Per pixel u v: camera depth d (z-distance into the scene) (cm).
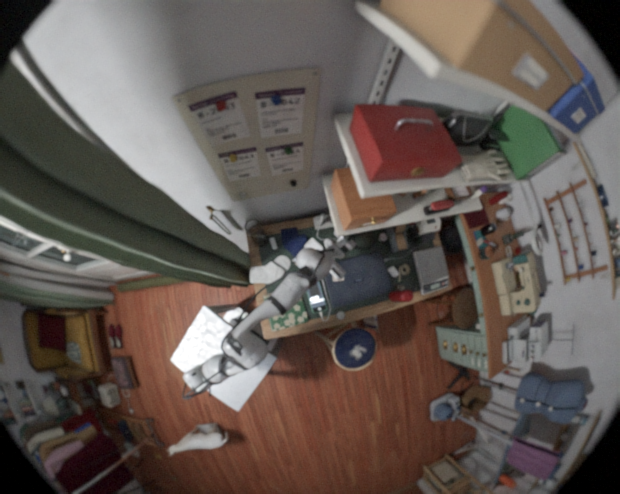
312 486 124.0
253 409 148.2
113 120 28.5
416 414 148.8
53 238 19.0
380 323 171.2
